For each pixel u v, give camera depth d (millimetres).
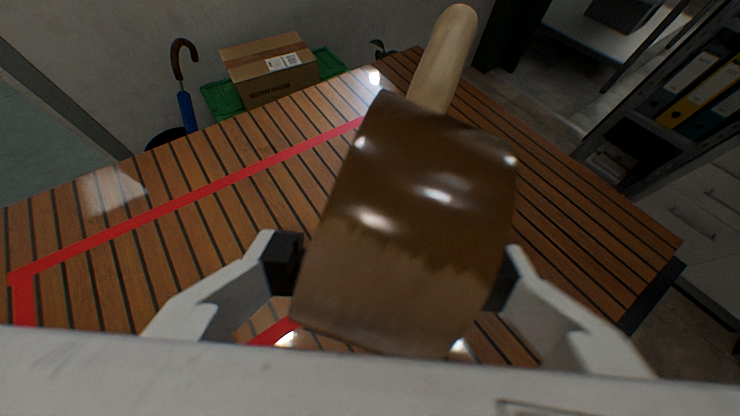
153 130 1097
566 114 1965
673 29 2178
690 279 1238
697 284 1225
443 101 186
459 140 82
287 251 86
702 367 1160
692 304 1295
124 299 489
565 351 62
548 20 2194
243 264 80
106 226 561
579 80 2179
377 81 833
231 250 542
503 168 80
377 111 80
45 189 1516
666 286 534
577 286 526
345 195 69
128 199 595
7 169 1577
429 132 81
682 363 1166
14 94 1904
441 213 71
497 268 70
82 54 818
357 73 851
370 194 70
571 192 640
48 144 1682
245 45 971
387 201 70
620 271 544
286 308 490
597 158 1550
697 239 1140
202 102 1135
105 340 52
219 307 74
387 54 1261
